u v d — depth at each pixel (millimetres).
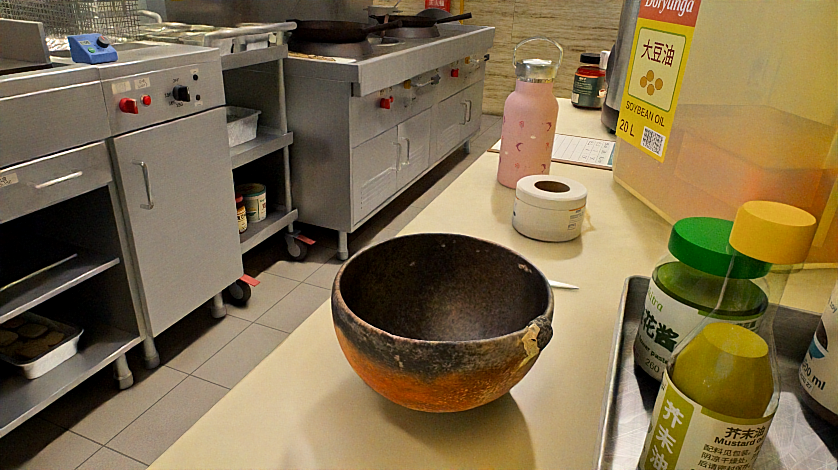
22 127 1116
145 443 1418
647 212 697
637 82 705
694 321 358
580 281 534
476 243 418
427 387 310
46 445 1400
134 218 1418
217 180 1678
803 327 412
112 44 1510
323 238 2517
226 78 2178
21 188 1138
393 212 2814
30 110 1125
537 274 377
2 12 1513
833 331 352
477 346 298
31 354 1376
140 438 1432
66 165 1219
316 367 406
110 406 1530
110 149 1335
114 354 1474
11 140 1102
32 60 1271
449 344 297
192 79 1508
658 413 283
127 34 1750
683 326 363
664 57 646
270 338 1833
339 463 328
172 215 1537
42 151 1164
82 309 1607
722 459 260
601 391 394
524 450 342
